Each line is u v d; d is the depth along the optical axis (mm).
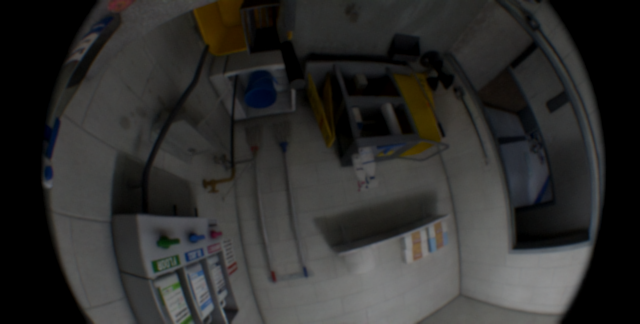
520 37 609
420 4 759
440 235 1270
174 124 441
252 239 1274
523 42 646
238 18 709
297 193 1425
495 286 853
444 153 1683
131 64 239
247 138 1397
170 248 306
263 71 1271
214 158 1008
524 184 2071
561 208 587
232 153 897
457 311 1057
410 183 1594
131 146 308
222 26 700
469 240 1341
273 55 1025
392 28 1035
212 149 724
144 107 360
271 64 997
